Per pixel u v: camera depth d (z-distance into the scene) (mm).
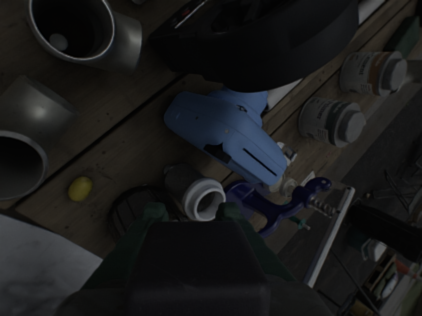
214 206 270
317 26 108
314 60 118
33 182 143
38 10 157
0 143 195
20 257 393
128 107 243
